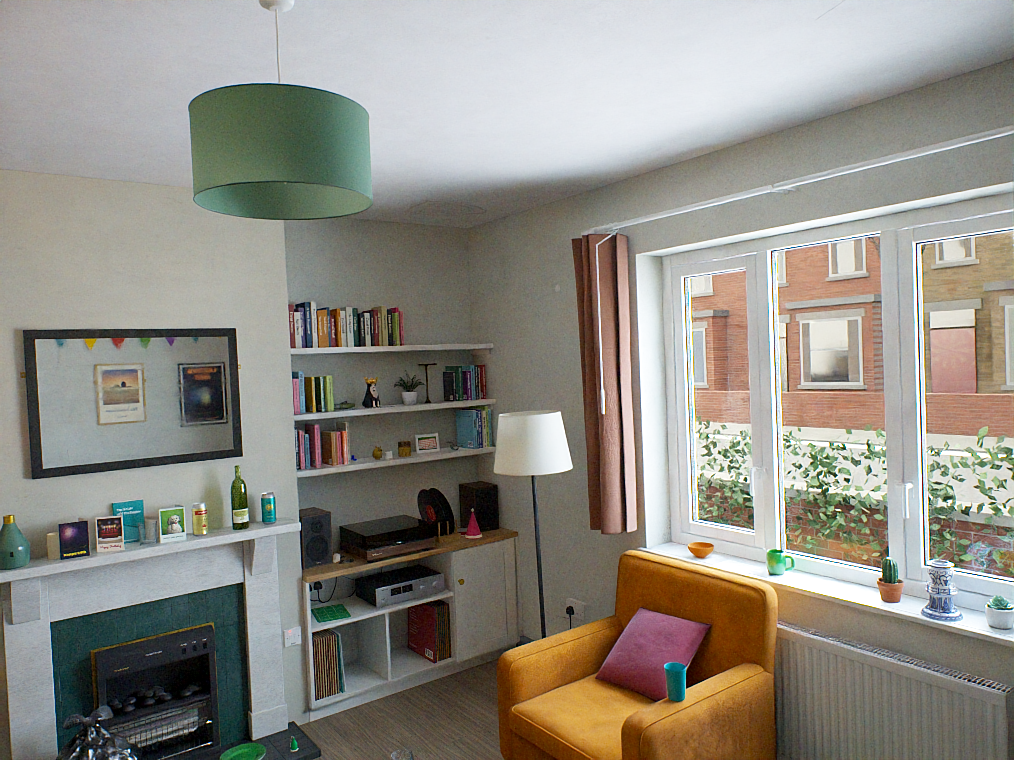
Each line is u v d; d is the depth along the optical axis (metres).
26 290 3.043
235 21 1.822
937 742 2.465
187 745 3.439
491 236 4.555
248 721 3.559
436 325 4.627
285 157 1.523
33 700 3.008
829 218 2.808
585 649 3.211
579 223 3.903
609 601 3.865
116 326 3.240
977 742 2.365
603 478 3.488
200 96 1.556
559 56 2.117
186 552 3.367
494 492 4.547
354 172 1.627
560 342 4.077
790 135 2.894
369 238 4.356
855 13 1.923
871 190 2.649
